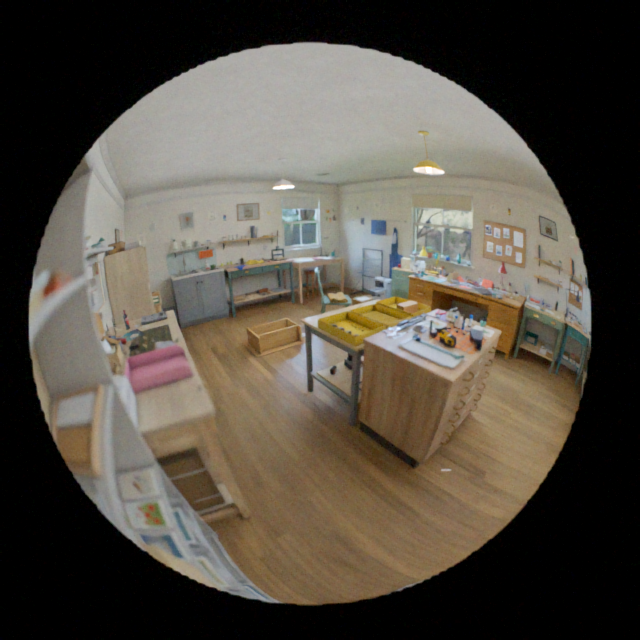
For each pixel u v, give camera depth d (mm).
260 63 640
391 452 1634
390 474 1451
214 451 918
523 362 2464
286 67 743
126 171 1874
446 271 3899
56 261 355
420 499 1204
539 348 2344
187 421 797
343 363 2421
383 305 2237
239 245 4695
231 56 416
